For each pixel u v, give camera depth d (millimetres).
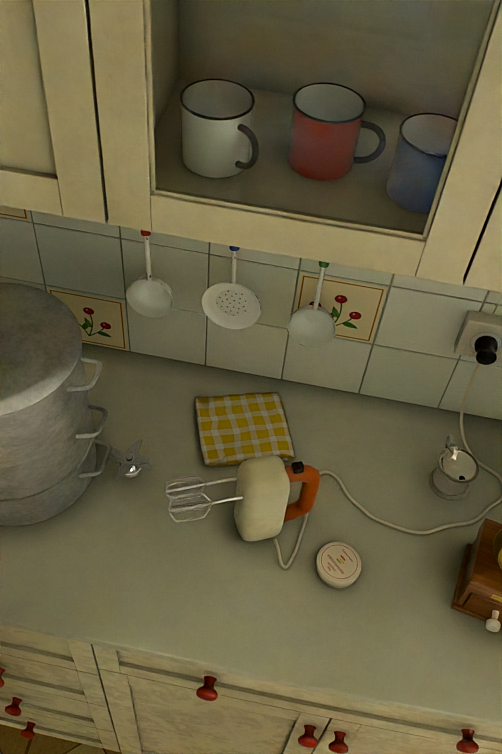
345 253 818
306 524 1279
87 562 1210
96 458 1335
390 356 1368
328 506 1304
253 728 1401
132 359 1487
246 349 1425
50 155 802
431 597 1210
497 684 1127
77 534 1240
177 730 1511
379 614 1187
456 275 813
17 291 1131
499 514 1316
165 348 1467
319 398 1455
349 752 1409
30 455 1099
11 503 1182
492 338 1242
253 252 1241
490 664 1146
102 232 1270
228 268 1278
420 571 1238
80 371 1108
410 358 1362
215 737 1498
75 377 1089
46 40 693
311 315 1285
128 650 1140
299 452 1371
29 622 1143
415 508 1313
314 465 1356
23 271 1378
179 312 1383
